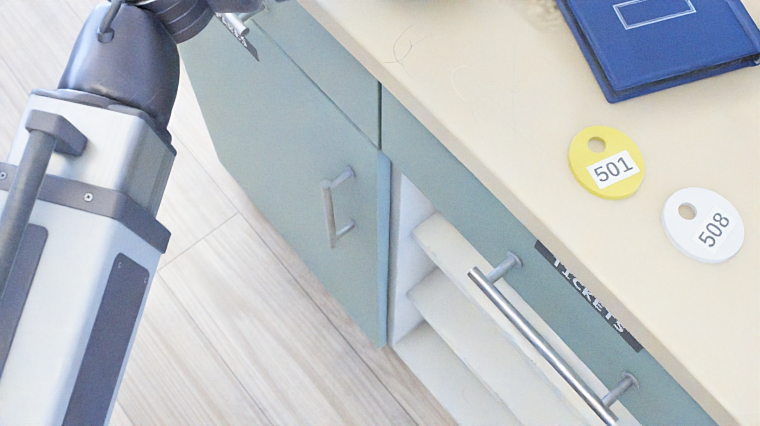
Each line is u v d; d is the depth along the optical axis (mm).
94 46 500
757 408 453
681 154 528
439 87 567
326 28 627
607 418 561
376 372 1386
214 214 1543
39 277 451
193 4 535
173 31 546
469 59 575
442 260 913
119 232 463
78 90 492
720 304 482
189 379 1410
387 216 885
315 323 1433
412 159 681
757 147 525
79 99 483
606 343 576
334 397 1374
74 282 447
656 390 551
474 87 565
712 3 551
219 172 1581
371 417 1354
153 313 1468
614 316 511
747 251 495
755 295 482
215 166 1587
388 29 592
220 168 1584
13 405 432
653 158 529
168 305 1472
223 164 1481
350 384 1381
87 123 482
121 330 495
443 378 1282
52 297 447
